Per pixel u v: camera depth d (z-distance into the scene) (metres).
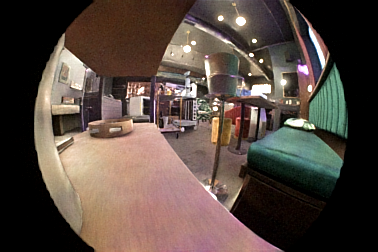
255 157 0.220
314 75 0.412
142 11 0.081
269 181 0.168
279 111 2.167
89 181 0.057
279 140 0.243
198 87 9.882
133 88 6.630
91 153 0.117
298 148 0.152
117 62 0.278
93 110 1.216
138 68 0.390
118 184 0.075
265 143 0.225
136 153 0.161
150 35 0.174
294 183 0.103
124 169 0.106
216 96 0.401
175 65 5.260
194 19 1.486
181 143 1.511
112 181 0.076
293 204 0.078
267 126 2.949
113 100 2.016
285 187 0.120
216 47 3.155
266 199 0.157
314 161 0.072
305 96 0.932
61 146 0.068
